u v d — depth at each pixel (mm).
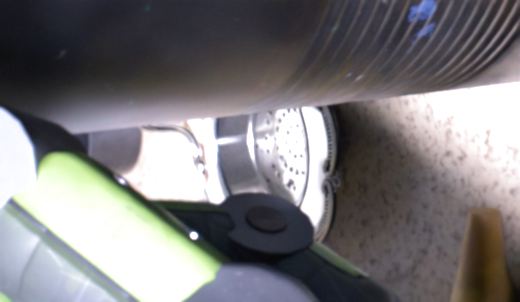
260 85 214
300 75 218
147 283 121
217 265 125
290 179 431
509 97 349
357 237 405
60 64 180
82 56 182
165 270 122
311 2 203
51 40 176
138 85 195
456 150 367
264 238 163
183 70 198
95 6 177
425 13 223
